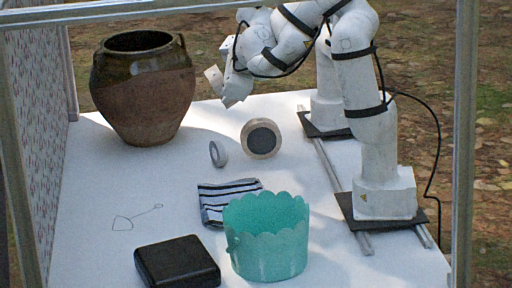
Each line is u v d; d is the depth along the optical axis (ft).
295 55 6.628
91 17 5.104
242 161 8.175
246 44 6.804
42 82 7.498
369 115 6.327
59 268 6.766
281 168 7.992
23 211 5.527
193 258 6.447
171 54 8.304
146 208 7.507
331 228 7.003
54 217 7.356
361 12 6.413
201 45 19.930
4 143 5.329
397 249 6.669
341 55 6.236
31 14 5.064
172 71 8.237
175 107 8.332
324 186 7.631
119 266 6.729
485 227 12.194
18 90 6.175
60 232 7.252
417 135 14.932
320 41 8.206
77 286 6.529
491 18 20.129
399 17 20.677
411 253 6.608
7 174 5.406
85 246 7.026
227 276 6.503
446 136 14.832
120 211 7.493
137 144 8.605
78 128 9.130
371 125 6.368
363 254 6.639
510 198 12.842
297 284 6.349
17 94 6.113
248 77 7.070
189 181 7.893
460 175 5.711
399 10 21.161
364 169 6.906
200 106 9.422
